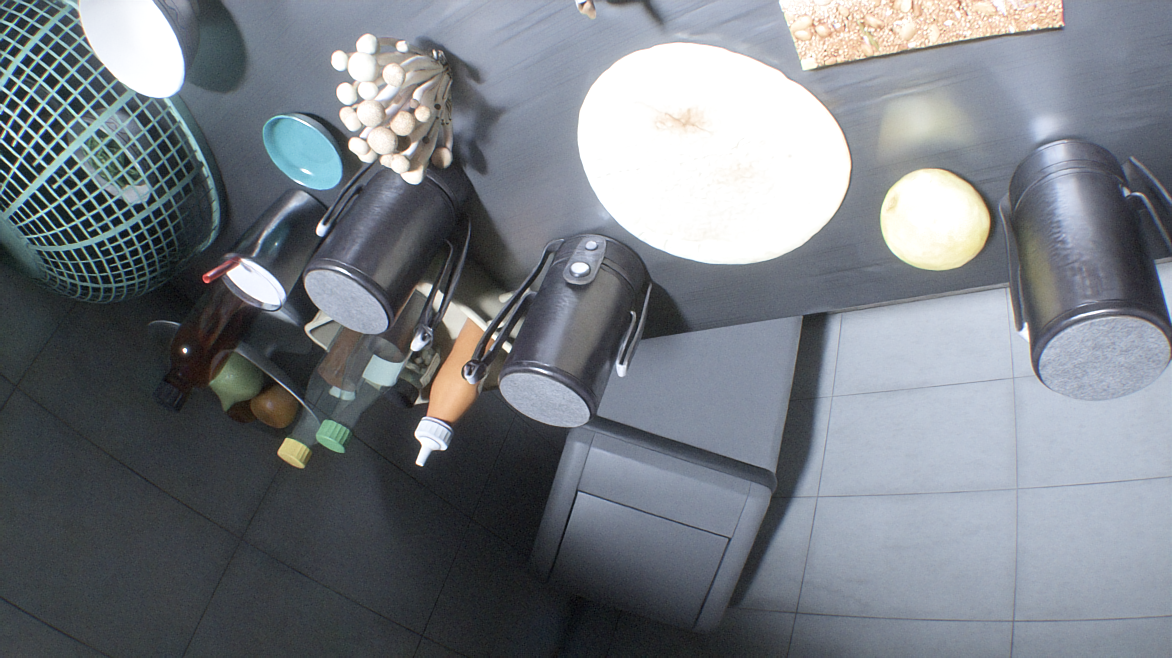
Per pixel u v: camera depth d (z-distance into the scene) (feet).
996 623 3.069
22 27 1.597
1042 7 0.835
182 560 2.719
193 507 2.809
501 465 4.445
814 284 1.575
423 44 1.340
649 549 3.494
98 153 1.715
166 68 1.458
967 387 4.079
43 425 2.301
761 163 1.301
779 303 1.671
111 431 2.549
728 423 3.620
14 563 2.096
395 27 1.320
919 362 4.434
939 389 4.204
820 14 0.996
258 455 3.123
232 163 1.888
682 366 3.794
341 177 1.688
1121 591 2.732
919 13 0.932
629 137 1.346
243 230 2.192
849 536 3.947
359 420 3.632
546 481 4.766
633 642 4.336
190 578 2.732
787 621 3.820
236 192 2.012
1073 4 0.839
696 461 3.463
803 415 4.758
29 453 2.234
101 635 2.337
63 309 2.426
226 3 1.366
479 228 1.799
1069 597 2.899
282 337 2.649
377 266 1.395
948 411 4.063
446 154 1.438
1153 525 2.810
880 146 1.207
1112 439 3.243
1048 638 2.841
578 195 1.585
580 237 1.670
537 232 1.741
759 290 1.656
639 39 1.191
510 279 1.947
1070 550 3.046
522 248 1.813
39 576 2.173
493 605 4.206
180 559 2.712
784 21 1.068
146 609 2.532
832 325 5.131
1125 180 0.969
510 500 4.465
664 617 3.534
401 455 3.826
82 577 2.328
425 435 1.884
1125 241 0.854
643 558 3.504
